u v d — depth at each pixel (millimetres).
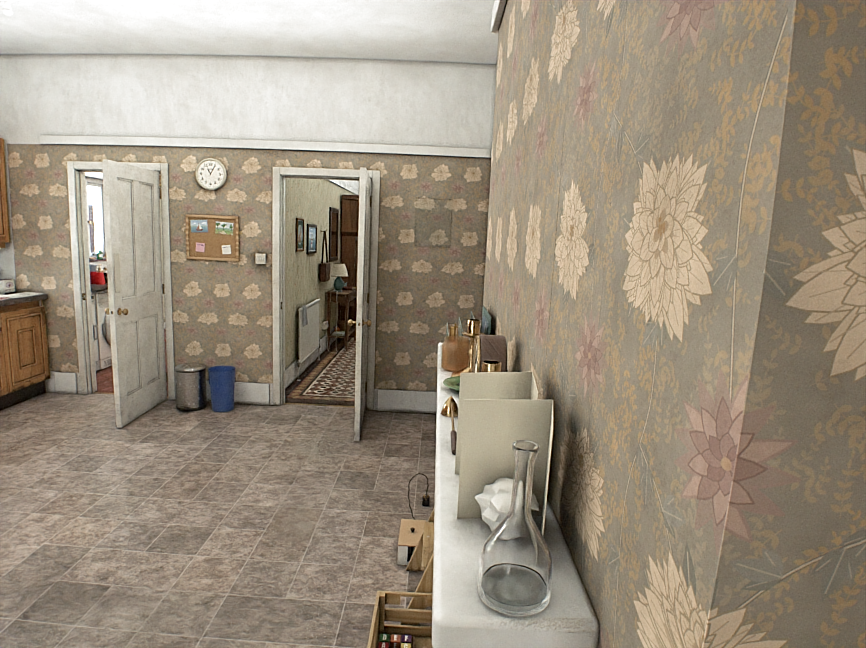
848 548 274
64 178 4392
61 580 2209
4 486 2970
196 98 4274
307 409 4628
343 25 3523
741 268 270
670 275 356
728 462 273
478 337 994
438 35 3637
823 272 250
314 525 2785
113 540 2532
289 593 2238
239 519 2801
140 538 2566
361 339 3818
